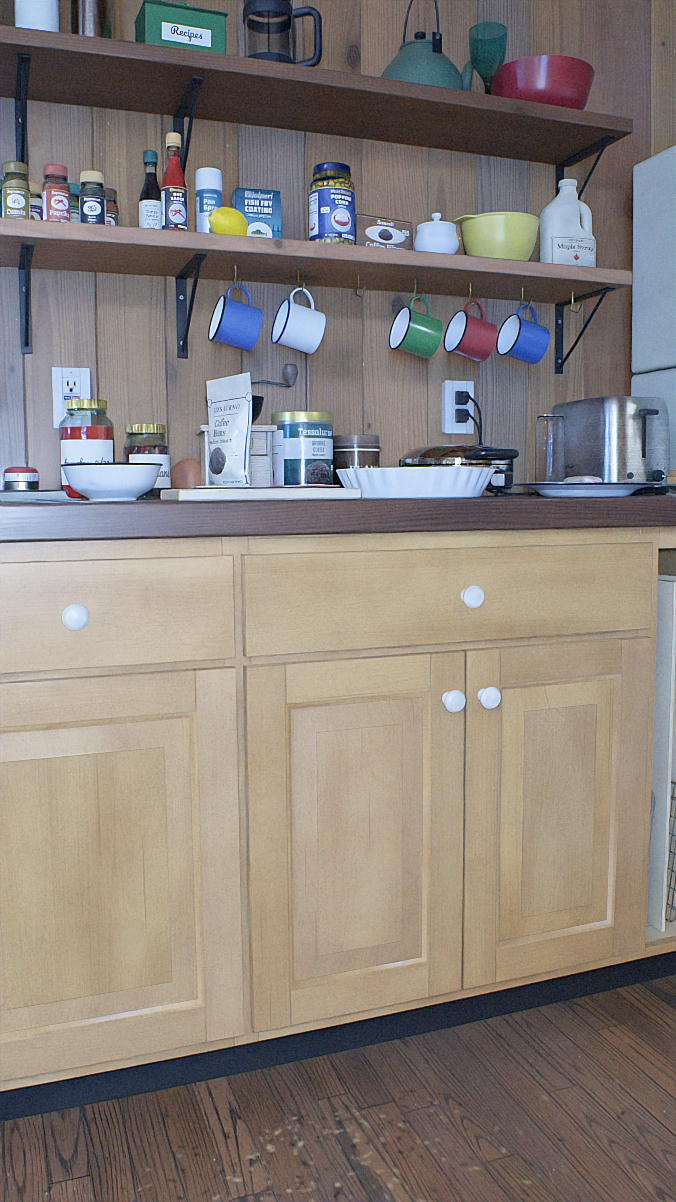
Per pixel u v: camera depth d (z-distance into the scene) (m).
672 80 2.227
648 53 2.198
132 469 1.468
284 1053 1.516
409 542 1.421
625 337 2.245
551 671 1.506
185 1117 1.383
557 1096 1.424
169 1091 1.446
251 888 1.365
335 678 1.380
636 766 1.582
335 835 1.404
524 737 1.502
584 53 2.140
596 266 2.200
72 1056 1.297
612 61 2.166
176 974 1.341
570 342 2.194
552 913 1.554
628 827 1.589
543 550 1.480
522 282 1.939
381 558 1.387
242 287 1.768
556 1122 1.363
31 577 1.221
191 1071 1.463
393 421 2.060
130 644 1.273
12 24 1.722
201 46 1.672
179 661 1.298
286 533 1.327
